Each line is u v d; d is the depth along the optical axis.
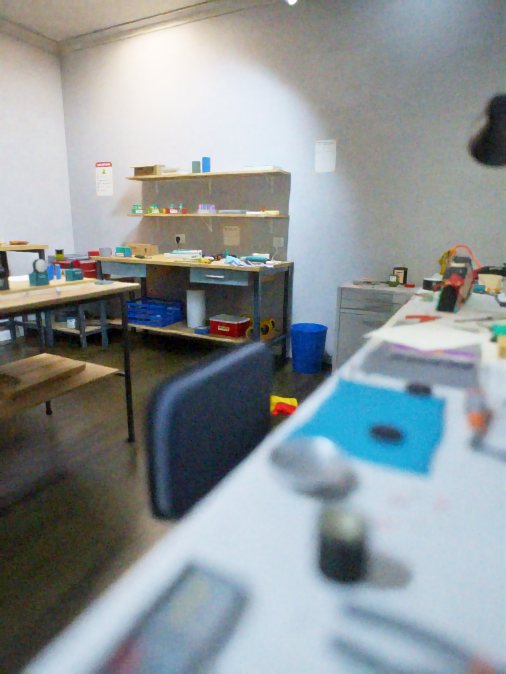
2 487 1.685
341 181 2.957
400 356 0.962
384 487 0.483
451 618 0.319
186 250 3.477
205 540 0.397
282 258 3.285
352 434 0.602
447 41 2.495
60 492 1.663
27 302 1.443
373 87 2.735
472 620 0.318
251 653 0.291
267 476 0.501
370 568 0.367
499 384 0.791
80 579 1.256
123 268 3.291
